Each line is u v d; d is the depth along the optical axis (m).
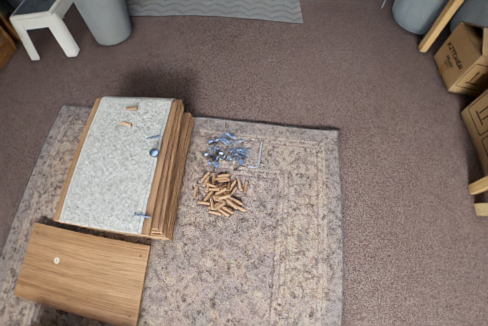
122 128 0.754
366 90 1.055
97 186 0.667
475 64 0.913
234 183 0.825
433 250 0.750
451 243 0.760
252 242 0.751
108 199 0.652
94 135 0.739
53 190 0.793
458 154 0.928
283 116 0.972
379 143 0.934
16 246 0.696
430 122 0.995
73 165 0.696
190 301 0.668
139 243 0.735
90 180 0.674
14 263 0.671
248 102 0.996
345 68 1.110
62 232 0.718
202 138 0.907
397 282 0.705
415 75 1.123
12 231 0.717
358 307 0.674
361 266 0.730
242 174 0.850
